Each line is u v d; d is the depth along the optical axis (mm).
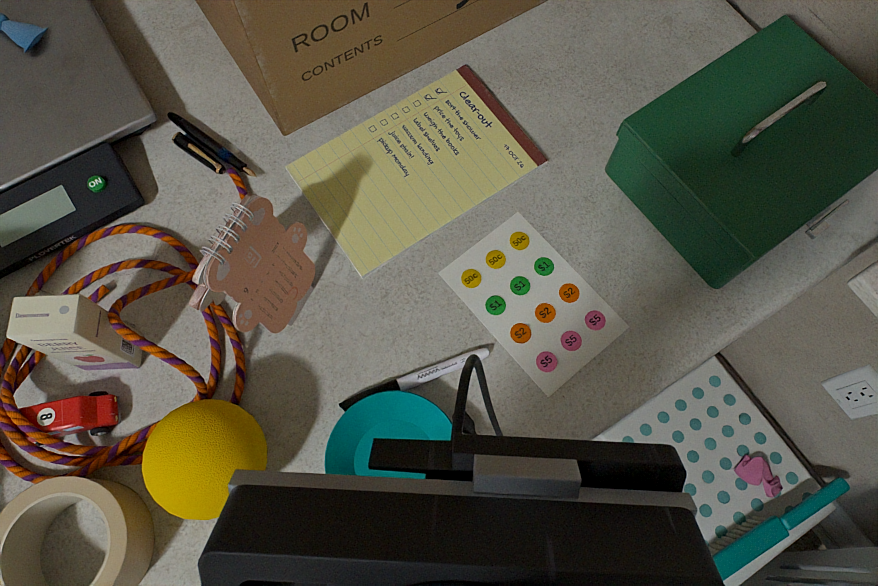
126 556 453
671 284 577
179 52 660
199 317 563
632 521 128
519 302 568
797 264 585
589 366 550
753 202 514
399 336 558
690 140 533
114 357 508
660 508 131
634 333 561
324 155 613
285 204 601
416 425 528
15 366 526
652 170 544
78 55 616
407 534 122
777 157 528
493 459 136
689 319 566
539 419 534
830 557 1009
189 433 442
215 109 637
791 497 1061
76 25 629
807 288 580
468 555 118
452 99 636
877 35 623
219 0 510
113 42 624
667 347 557
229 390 541
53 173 578
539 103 642
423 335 559
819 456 1082
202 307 501
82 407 506
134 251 584
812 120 541
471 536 122
